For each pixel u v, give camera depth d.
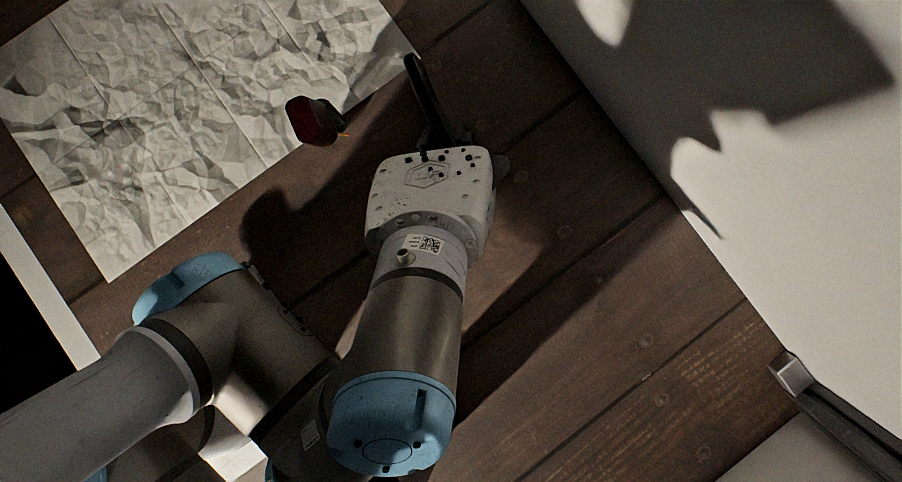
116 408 0.245
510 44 0.555
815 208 0.248
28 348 1.246
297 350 0.308
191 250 0.535
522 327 0.529
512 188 0.541
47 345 1.247
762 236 0.350
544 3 0.466
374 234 0.362
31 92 0.549
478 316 0.530
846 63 0.160
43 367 1.242
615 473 0.517
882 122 0.163
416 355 0.259
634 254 0.536
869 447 0.388
